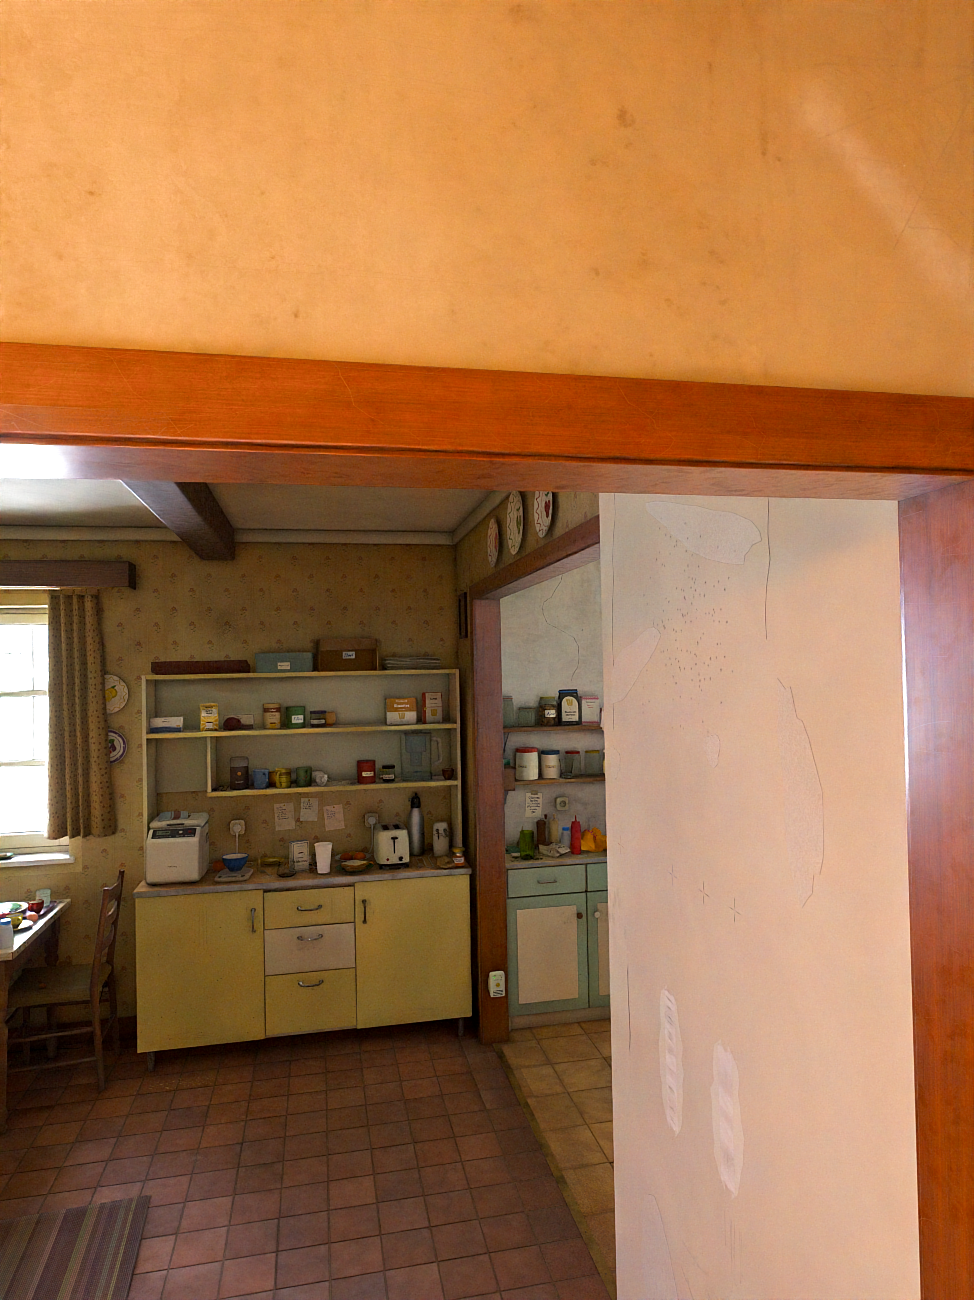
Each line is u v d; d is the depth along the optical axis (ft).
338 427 2.206
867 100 2.620
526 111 2.382
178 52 2.184
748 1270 4.685
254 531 14.241
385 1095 11.699
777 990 4.339
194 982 12.547
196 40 2.194
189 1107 11.495
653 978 5.965
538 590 15.356
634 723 6.246
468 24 2.352
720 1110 4.981
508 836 15.136
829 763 3.865
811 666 3.994
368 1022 13.077
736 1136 4.796
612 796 6.741
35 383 2.048
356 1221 9.034
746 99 2.531
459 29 2.346
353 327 2.265
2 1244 8.748
